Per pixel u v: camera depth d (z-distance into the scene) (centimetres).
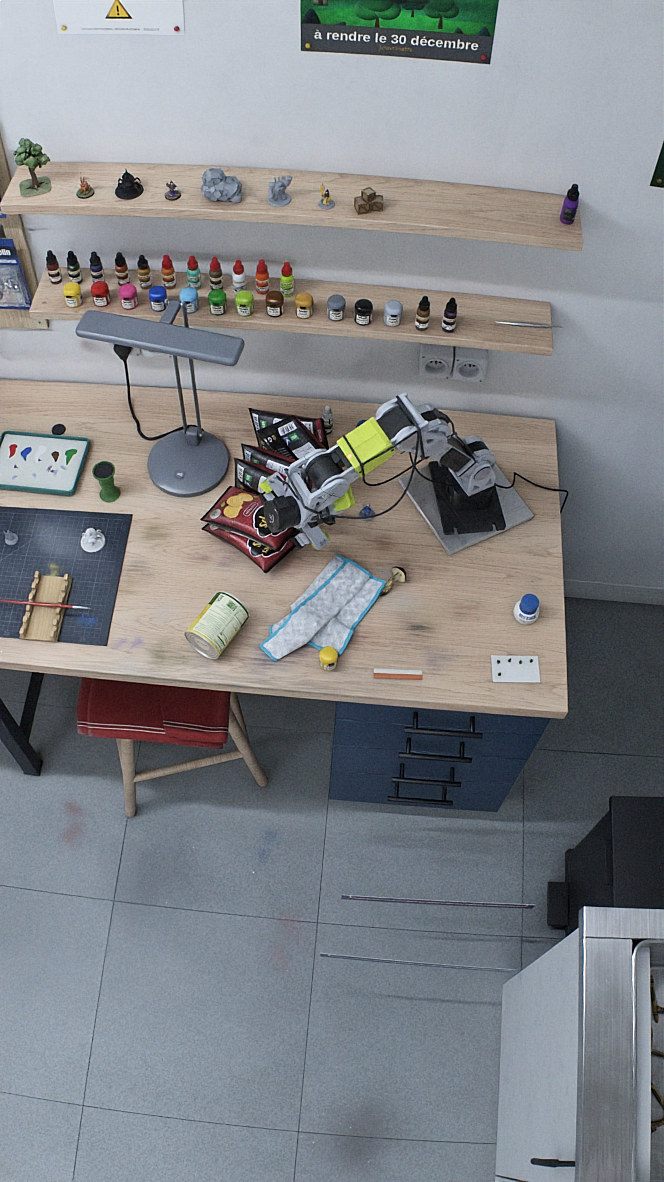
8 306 193.9
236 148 162.5
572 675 268.6
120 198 160.5
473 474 188.6
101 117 157.9
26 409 213.3
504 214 161.0
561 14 135.2
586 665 270.3
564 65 142.8
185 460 204.0
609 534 253.7
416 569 195.1
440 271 183.4
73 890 234.6
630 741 259.0
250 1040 218.0
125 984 223.5
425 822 246.6
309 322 181.8
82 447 206.5
